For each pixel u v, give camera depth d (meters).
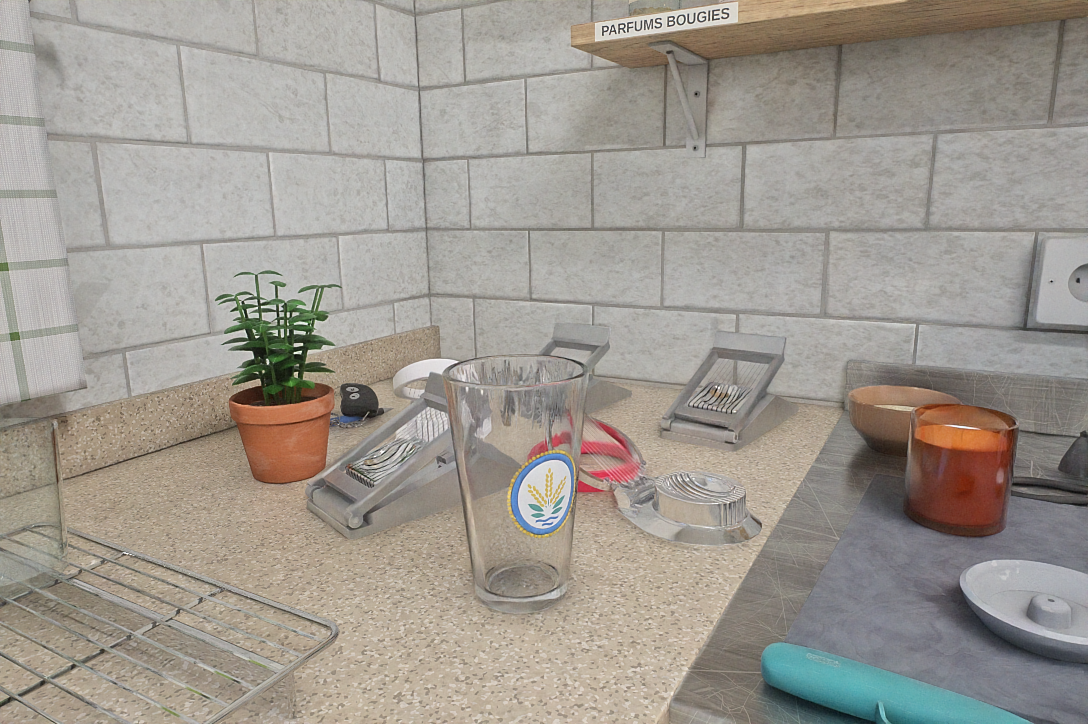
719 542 0.525
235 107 0.821
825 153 0.831
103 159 0.702
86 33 0.678
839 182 0.830
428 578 0.492
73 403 0.699
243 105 0.829
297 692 0.379
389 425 0.643
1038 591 0.439
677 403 0.785
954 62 0.755
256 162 0.852
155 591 0.482
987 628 0.414
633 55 0.838
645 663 0.397
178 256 0.778
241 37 0.819
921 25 0.716
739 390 0.796
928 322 0.815
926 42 0.763
